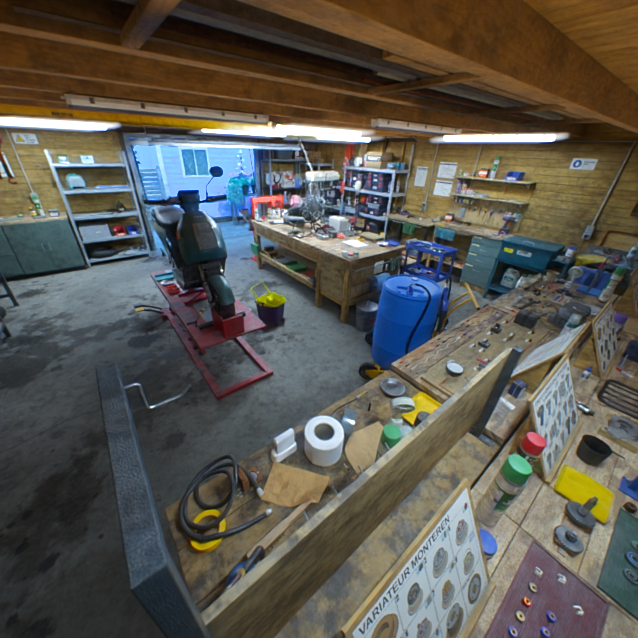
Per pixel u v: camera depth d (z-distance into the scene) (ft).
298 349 10.162
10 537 5.117
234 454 6.624
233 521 3.031
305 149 23.171
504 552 2.823
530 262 12.251
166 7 1.800
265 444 6.871
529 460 3.206
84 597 4.472
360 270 10.678
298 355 9.867
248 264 17.368
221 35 2.568
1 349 9.670
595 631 2.333
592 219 11.601
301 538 1.690
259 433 7.130
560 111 5.847
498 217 14.160
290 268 14.082
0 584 4.574
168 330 10.955
